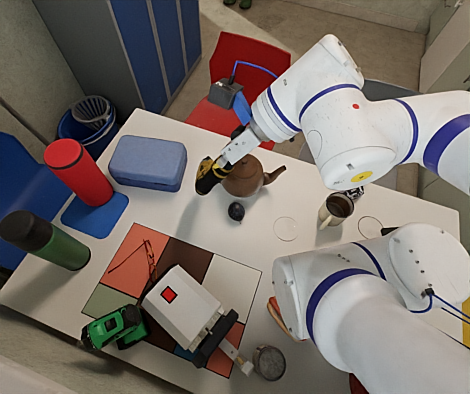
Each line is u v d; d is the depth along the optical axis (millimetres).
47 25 1366
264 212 852
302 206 867
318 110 384
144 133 980
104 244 785
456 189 1309
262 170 802
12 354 470
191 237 805
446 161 338
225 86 495
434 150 352
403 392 267
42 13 1311
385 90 1076
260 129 499
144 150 834
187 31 1875
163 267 760
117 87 1585
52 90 1534
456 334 710
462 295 471
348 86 381
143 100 1640
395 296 405
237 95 497
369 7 2565
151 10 1427
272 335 692
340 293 399
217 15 2599
